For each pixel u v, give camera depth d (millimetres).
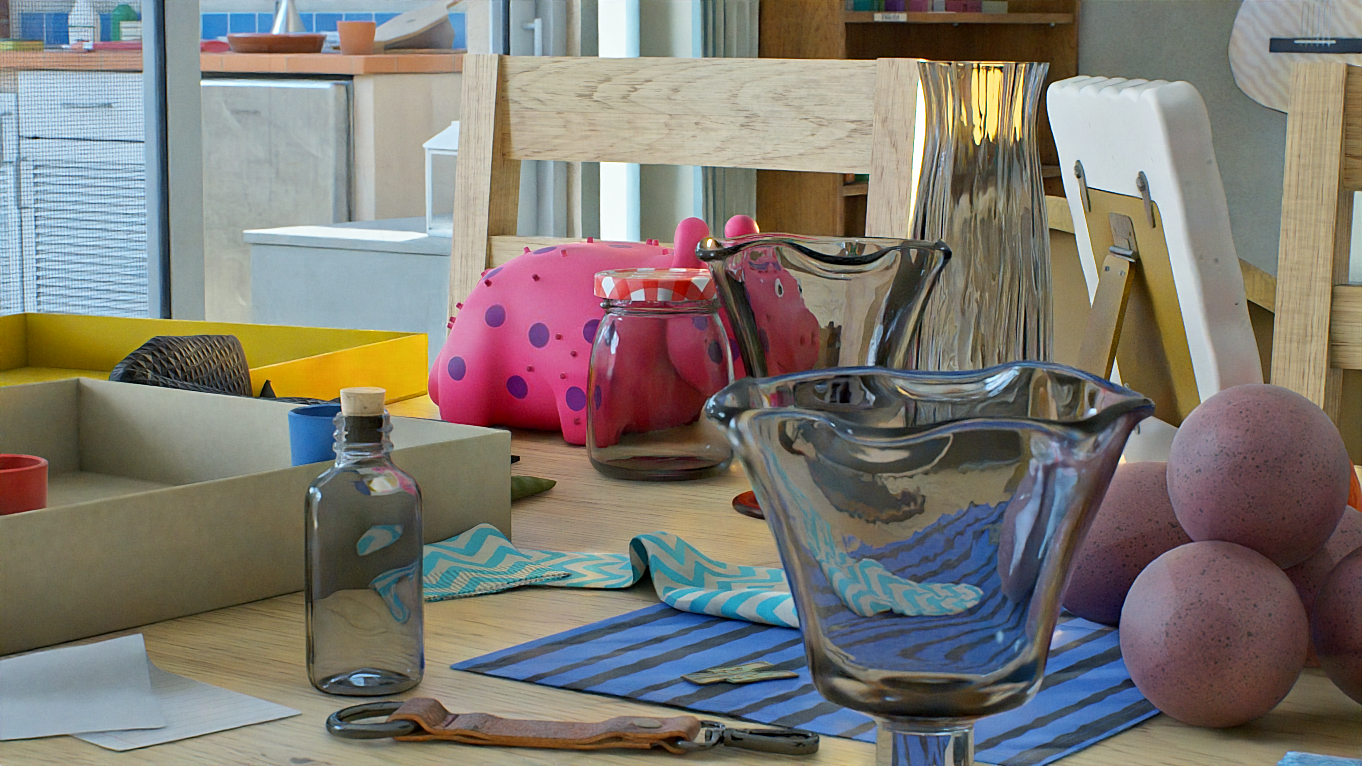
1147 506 991
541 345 1463
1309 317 1680
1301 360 1683
